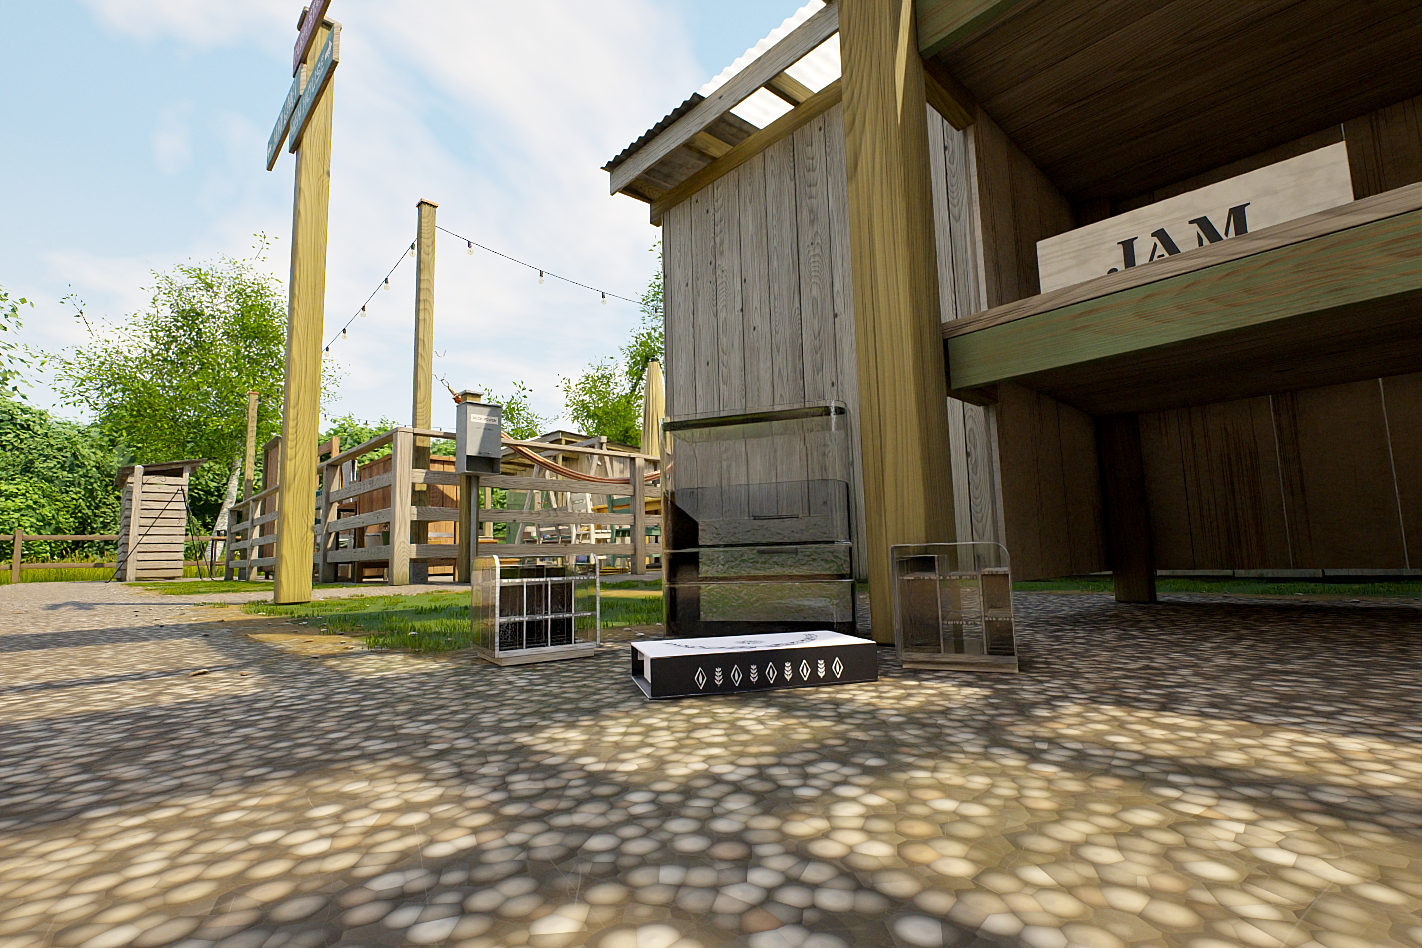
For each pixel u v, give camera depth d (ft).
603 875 0.735
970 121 3.376
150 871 0.776
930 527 2.434
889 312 2.569
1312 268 1.883
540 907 0.671
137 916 0.675
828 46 9.922
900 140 2.589
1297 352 3.019
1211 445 4.068
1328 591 4.435
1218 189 2.417
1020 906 0.648
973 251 3.365
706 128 11.774
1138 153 3.943
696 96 10.900
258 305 59.167
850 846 0.792
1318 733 1.212
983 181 3.427
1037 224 3.971
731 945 0.596
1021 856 0.754
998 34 3.005
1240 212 2.367
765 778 1.043
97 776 1.148
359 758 1.214
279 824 0.909
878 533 2.545
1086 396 3.779
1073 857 0.748
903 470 2.483
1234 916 0.620
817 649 1.783
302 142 7.281
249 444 28.293
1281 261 1.934
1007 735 1.254
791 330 10.239
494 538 62.775
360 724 1.478
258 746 1.316
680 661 1.680
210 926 0.652
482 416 12.860
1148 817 0.853
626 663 2.264
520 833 0.856
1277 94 3.458
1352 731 1.219
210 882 0.744
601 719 1.463
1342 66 3.267
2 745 1.379
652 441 23.437
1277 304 1.934
